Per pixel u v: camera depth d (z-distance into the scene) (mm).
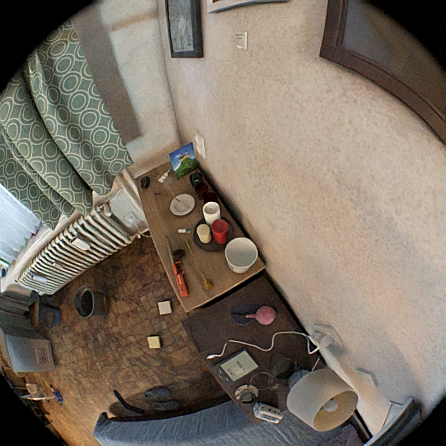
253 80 215
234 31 145
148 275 1369
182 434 441
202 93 394
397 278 151
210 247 639
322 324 427
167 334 1154
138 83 511
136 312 1217
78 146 340
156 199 747
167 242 639
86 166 415
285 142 254
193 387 949
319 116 166
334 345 396
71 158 351
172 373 998
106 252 1203
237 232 674
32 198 326
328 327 386
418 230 105
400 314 149
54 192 377
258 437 419
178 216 706
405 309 139
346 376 369
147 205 733
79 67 155
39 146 208
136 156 880
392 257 154
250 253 543
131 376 933
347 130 143
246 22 113
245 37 143
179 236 665
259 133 300
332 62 93
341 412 211
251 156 376
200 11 122
